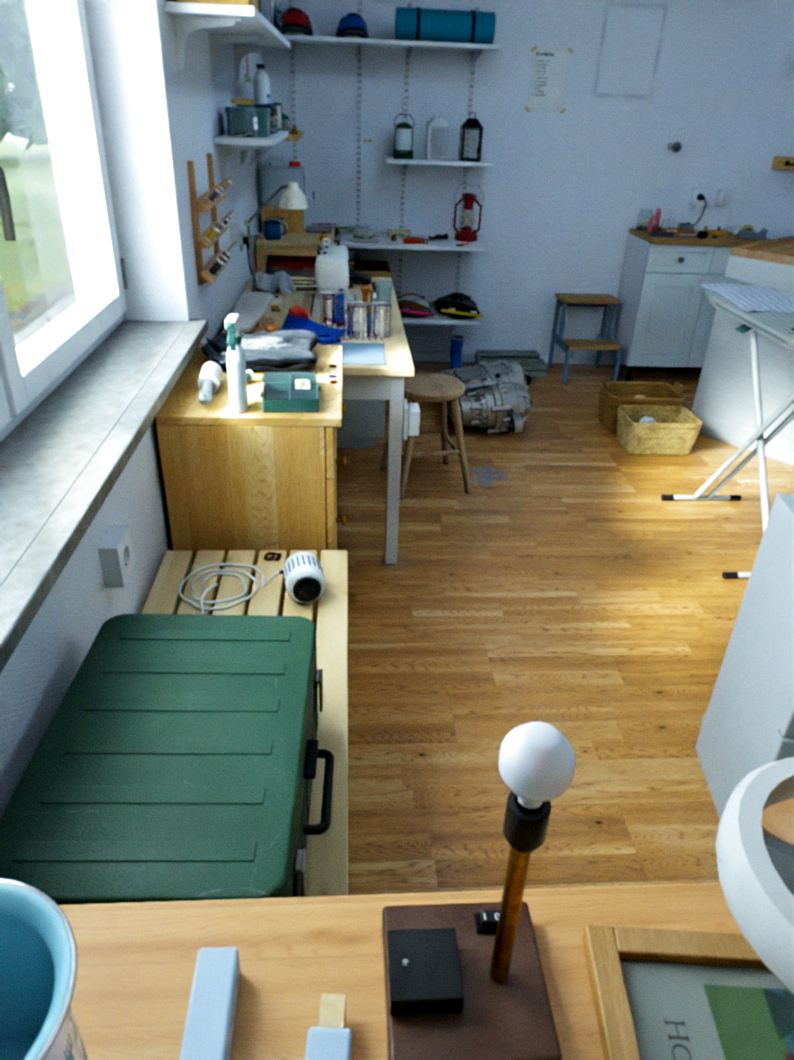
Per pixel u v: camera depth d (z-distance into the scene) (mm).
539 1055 514
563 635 2402
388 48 4034
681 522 3096
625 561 2811
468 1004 541
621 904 638
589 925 601
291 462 1791
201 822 894
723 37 4104
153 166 1939
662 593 2633
